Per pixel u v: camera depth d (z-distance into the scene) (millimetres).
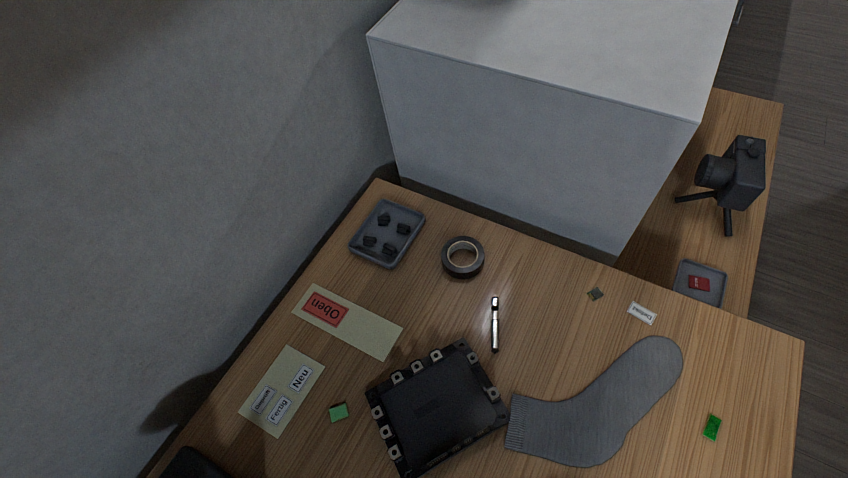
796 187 1675
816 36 2155
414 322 544
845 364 1312
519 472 446
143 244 395
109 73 318
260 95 451
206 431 491
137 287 406
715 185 678
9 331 323
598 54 448
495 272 574
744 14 2297
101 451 440
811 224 1582
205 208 443
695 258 726
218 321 524
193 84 380
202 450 480
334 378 513
